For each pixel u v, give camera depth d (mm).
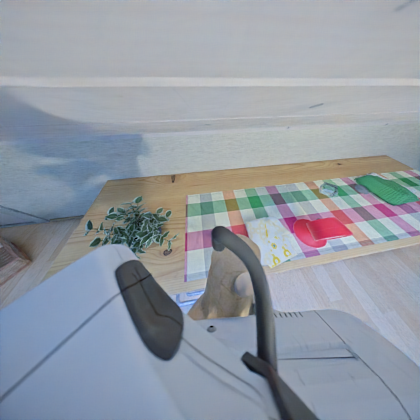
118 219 402
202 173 700
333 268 729
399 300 637
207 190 611
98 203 546
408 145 832
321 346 75
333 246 438
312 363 67
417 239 461
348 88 71
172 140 525
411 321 586
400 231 481
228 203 558
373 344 73
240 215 517
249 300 123
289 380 58
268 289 57
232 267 117
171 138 516
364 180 638
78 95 60
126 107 86
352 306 618
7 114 87
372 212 539
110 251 51
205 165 682
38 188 628
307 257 412
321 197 592
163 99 73
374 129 659
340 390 54
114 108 87
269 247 421
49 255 749
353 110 160
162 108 94
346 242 448
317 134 625
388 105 137
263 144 623
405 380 56
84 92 56
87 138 453
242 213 524
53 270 375
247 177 683
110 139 470
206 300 123
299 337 80
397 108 164
